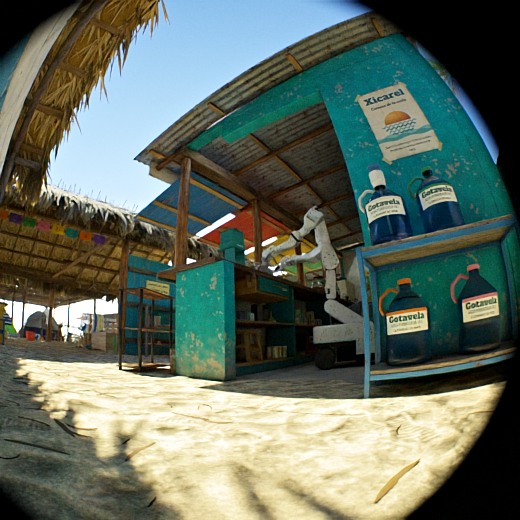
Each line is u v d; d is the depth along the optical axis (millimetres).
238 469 443
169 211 3513
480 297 672
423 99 1083
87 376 1671
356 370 1808
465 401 500
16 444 389
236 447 573
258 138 2806
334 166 3263
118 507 273
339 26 1324
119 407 941
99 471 382
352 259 5827
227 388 1480
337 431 618
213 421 824
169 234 5483
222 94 2179
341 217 4693
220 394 1294
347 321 2256
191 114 2416
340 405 865
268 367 2434
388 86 1259
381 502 229
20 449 374
